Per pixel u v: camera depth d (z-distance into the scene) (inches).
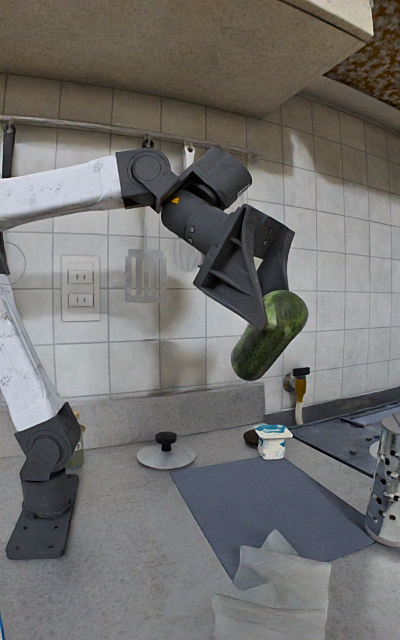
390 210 40.64
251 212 13.37
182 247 29.78
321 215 35.89
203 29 19.71
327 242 36.40
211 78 25.42
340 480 21.58
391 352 41.94
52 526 16.02
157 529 16.96
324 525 16.76
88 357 27.11
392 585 12.22
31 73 23.29
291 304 13.65
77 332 26.66
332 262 36.83
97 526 16.94
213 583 13.13
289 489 20.70
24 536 14.97
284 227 16.42
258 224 15.50
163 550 15.29
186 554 15.03
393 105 35.25
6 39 19.31
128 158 16.02
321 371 37.03
